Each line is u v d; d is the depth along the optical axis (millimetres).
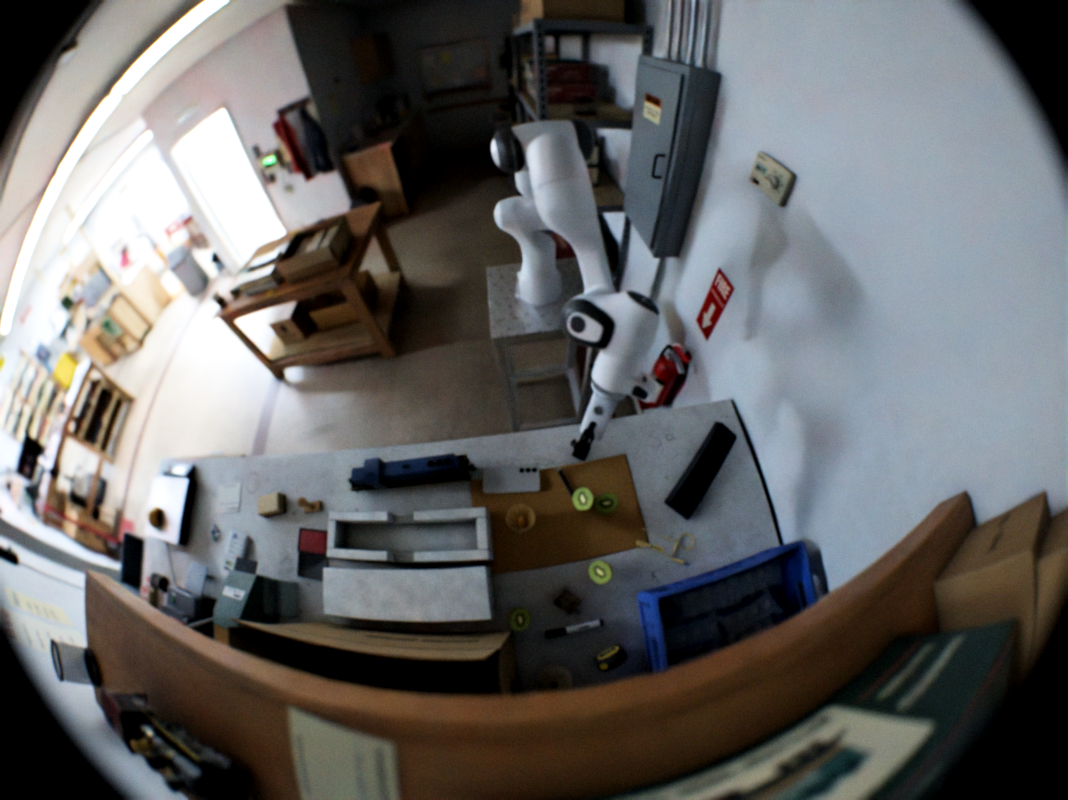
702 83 586
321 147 2269
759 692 144
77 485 1510
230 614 473
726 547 687
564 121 547
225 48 1054
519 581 694
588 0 663
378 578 639
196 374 2349
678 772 115
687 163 811
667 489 790
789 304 620
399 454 886
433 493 822
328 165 2434
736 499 751
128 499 1557
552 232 1806
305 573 690
